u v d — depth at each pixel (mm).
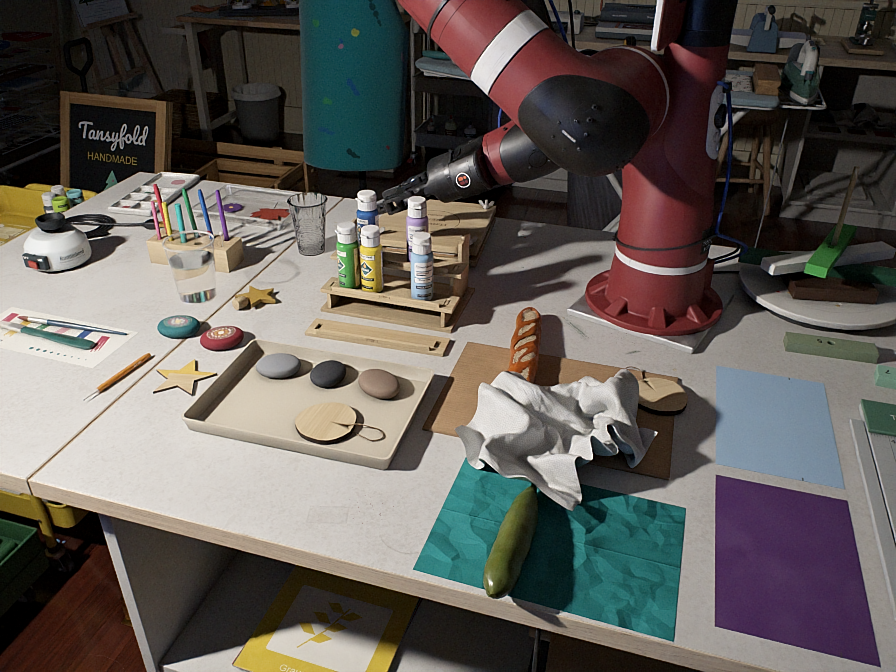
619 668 911
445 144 4122
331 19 2478
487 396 929
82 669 1618
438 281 1285
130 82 5004
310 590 1193
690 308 1142
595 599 732
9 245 1393
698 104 1008
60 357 1081
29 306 1204
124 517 848
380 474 880
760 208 3810
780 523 819
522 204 3832
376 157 2678
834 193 3617
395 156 2726
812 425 962
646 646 702
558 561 772
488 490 858
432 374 1014
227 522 814
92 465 889
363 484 866
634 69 944
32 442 924
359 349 1104
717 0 944
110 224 1458
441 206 1467
